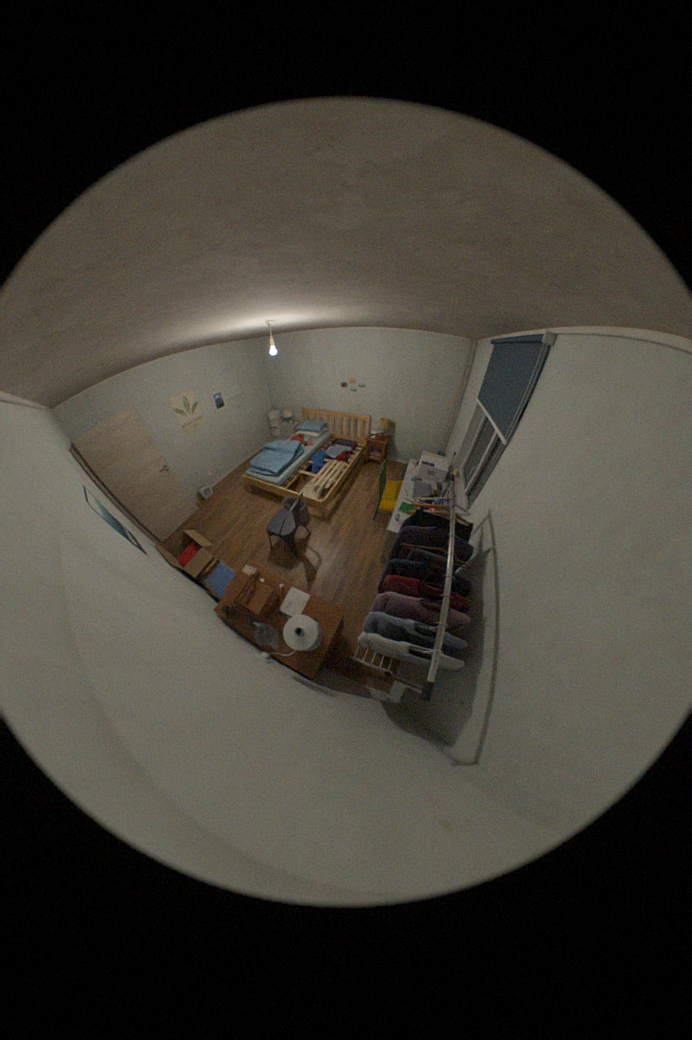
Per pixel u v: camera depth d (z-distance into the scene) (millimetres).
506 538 737
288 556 2389
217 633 698
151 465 2007
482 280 313
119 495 1667
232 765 110
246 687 382
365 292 654
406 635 869
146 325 448
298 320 1502
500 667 434
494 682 418
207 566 1829
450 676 686
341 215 146
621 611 146
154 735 82
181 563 1781
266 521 2804
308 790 113
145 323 422
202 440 2905
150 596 484
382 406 3261
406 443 3572
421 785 156
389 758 262
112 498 1603
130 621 264
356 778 166
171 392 2086
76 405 959
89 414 1147
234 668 460
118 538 675
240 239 174
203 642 494
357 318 1525
